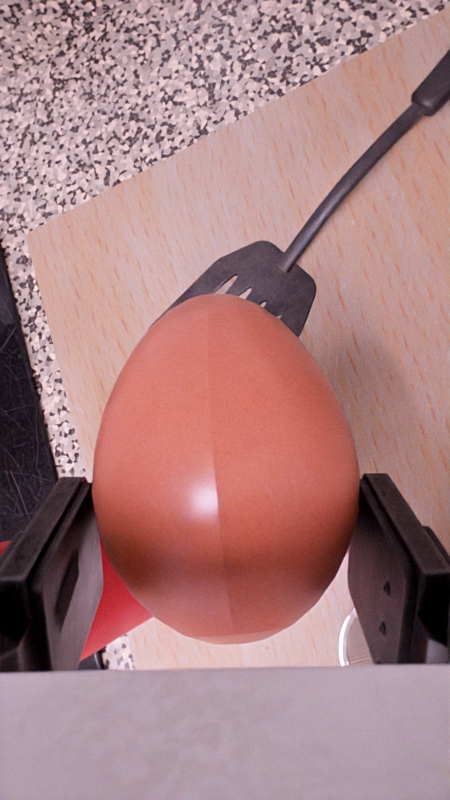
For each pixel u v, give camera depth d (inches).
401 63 12.67
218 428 3.83
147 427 3.98
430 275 11.93
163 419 3.94
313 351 12.58
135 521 3.88
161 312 13.96
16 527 14.41
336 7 13.39
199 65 14.45
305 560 3.91
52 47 16.10
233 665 12.37
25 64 16.35
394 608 3.74
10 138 16.27
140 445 3.96
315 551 3.95
